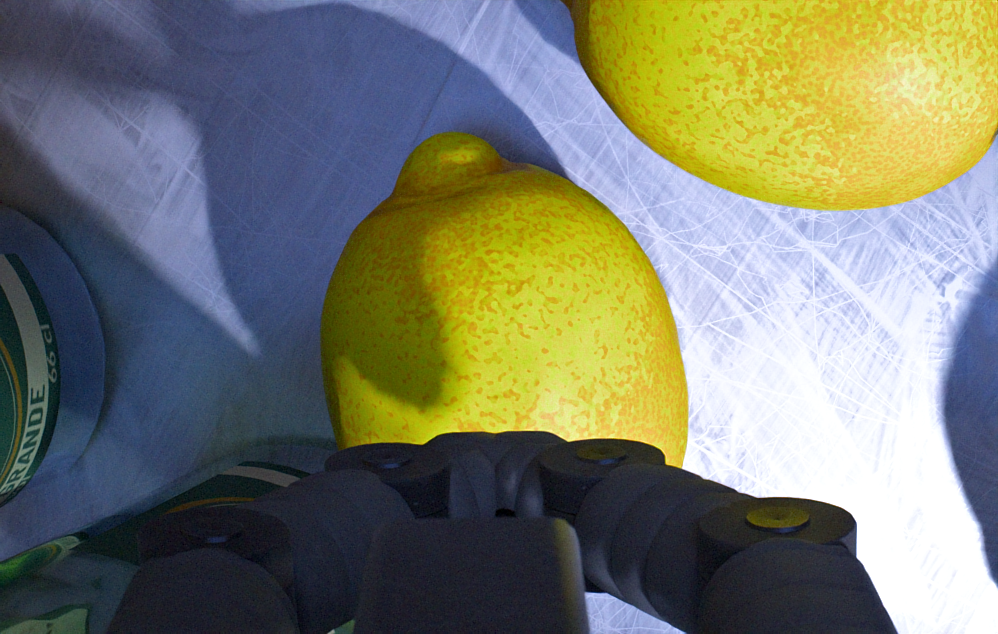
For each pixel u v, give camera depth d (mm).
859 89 297
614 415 297
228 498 291
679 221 365
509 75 370
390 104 371
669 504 186
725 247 364
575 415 293
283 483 314
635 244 321
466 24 372
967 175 362
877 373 359
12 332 315
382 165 370
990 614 351
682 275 363
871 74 296
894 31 296
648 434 303
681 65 303
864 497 356
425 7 373
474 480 203
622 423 299
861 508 356
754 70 299
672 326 319
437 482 197
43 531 364
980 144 311
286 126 372
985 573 353
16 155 375
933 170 309
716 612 161
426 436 292
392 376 295
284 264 368
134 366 368
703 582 175
